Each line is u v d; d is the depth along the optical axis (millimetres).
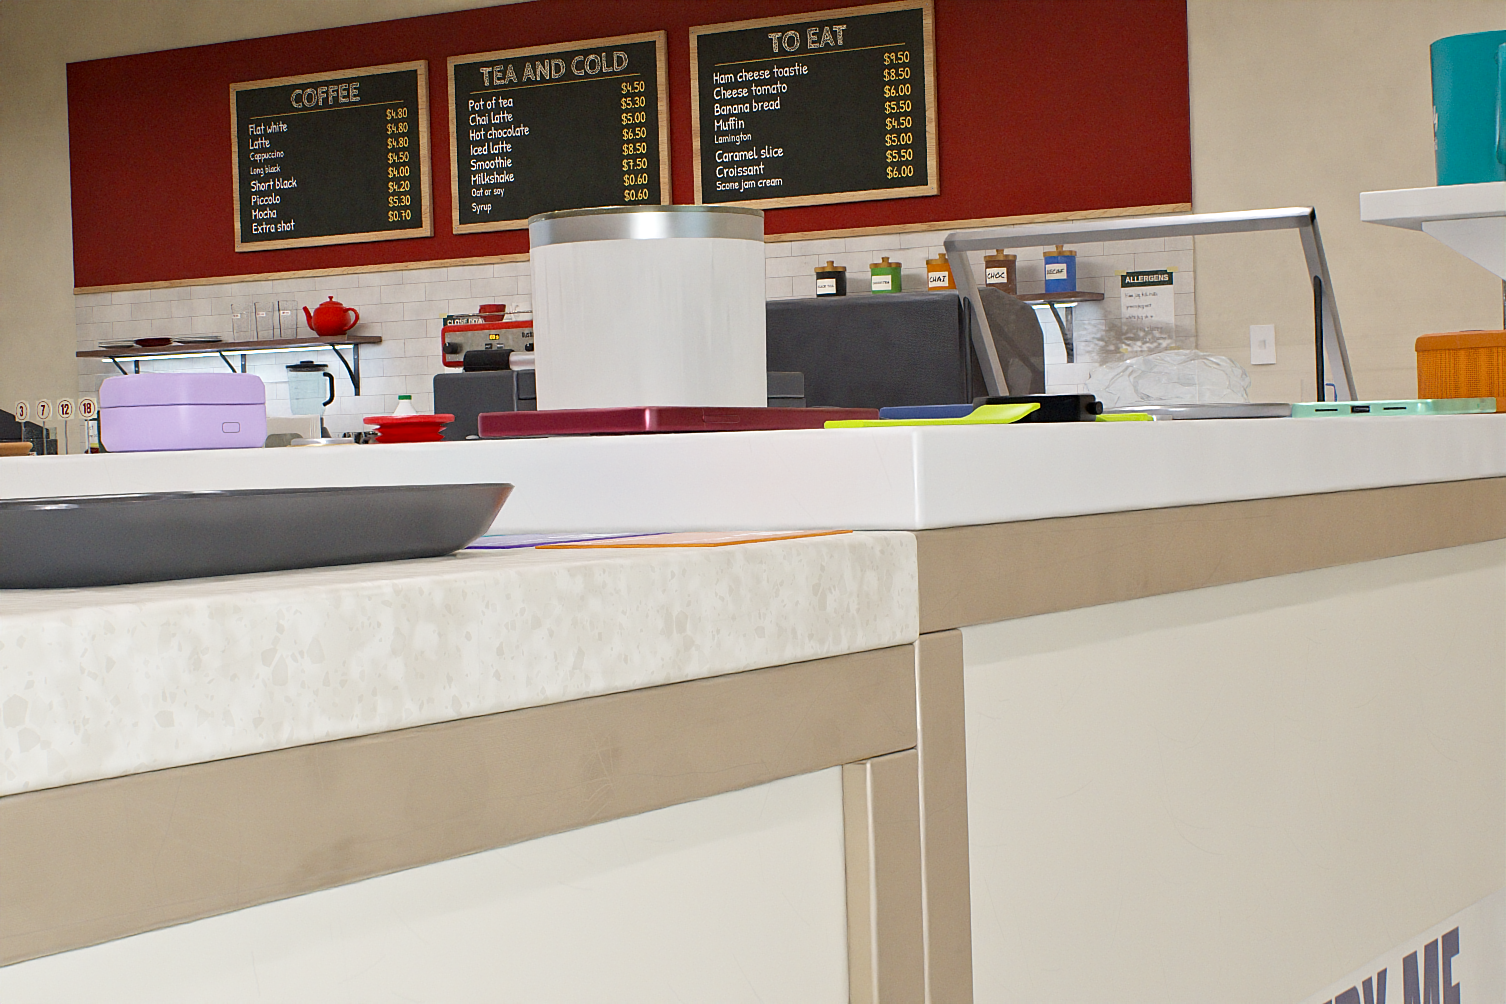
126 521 576
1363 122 7981
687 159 9143
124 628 507
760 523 811
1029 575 850
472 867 617
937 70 8660
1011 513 835
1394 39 7927
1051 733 886
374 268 9821
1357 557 1122
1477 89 1689
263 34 10075
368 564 660
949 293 2856
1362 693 1155
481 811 604
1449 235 1689
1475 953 1291
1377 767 1171
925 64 8654
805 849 747
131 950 524
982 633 844
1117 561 909
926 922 788
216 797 530
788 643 717
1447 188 1660
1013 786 861
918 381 2874
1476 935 1292
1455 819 1267
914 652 783
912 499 785
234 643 533
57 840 494
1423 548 1199
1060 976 889
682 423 941
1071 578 877
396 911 594
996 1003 848
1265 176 8138
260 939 556
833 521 798
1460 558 1281
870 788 760
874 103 8750
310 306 9989
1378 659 1175
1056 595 867
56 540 570
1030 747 872
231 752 532
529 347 8842
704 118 9075
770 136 8949
